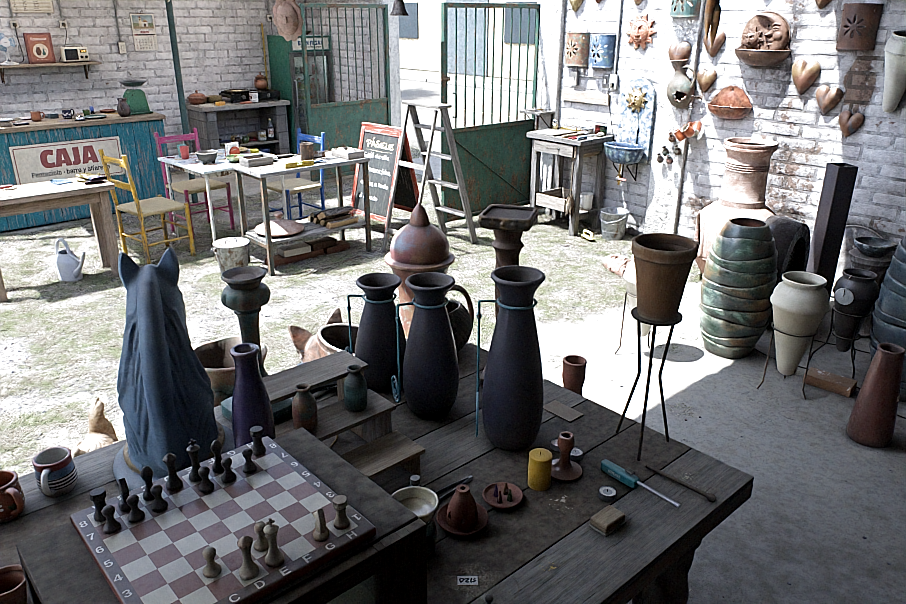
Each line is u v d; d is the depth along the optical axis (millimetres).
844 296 3820
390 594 951
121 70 8107
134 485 1638
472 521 1532
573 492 1665
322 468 1070
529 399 1745
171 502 973
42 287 5128
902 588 2496
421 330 1870
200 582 837
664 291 1624
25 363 4042
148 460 1617
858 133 4845
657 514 1594
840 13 4747
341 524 922
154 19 8184
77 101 7894
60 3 7527
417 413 1962
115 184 5470
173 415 1567
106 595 836
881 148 4766
